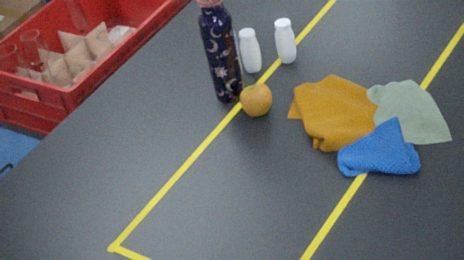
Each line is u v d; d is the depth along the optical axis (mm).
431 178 1548
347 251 1448
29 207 1687
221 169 1672
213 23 1704
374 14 2007
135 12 2795
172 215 1595
